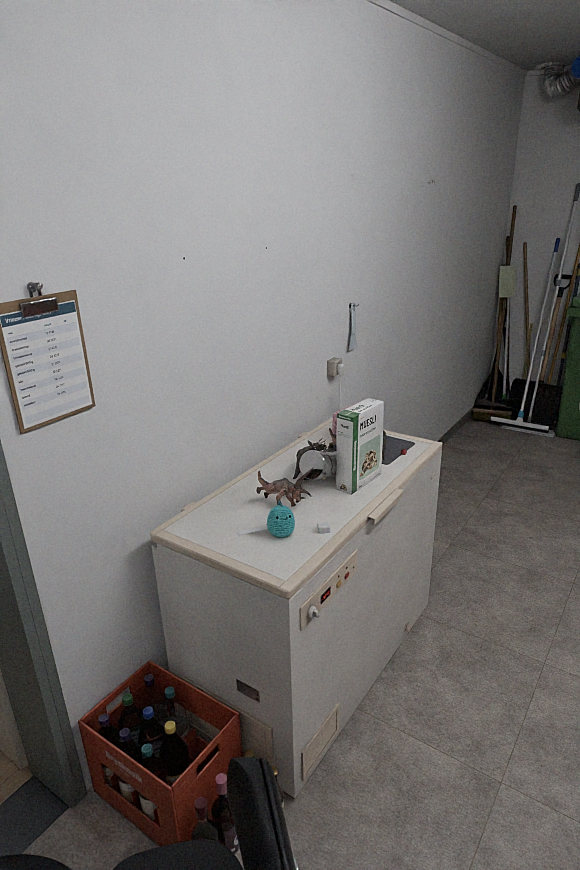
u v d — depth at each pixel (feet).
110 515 5.758
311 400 8.556
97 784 6.123
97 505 5.593
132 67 4.909
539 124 13.805
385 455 7.363
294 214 7.248
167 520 6.475
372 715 7.085
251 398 7.307
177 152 5.502
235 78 5.925
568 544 10.256
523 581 9.353
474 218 12.787
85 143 4.697
